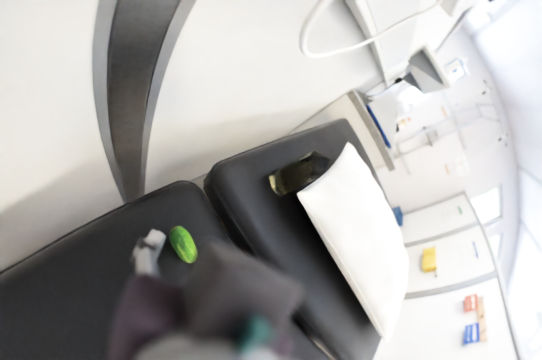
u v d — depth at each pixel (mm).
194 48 147
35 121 54
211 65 188
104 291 91
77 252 88
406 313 898
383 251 281
